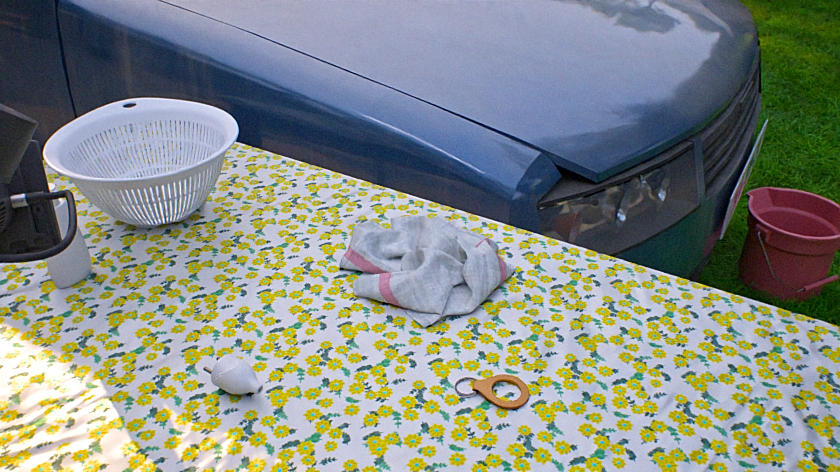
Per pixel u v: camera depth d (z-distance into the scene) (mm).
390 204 1126
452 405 777
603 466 712
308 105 1327
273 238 1042
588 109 1412
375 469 706
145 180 930
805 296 2266
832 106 3543
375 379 808
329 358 835
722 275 2363
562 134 1348
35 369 814
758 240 2255
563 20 1683
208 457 715
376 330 877
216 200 1129
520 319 898
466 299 925
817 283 2228
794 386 808
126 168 1131
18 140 552
